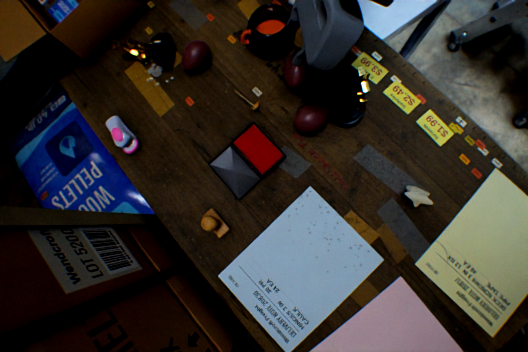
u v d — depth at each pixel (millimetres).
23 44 496
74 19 524
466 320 467
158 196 563
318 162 541
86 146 809
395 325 477
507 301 462
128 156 585
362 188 524
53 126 840
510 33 1432
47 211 320
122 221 466
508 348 462
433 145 523
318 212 524
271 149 540
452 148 518
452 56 1445
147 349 299
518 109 1362
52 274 265
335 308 493
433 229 498
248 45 598
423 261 490
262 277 515
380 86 553
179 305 433
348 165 534
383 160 529
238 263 524
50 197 792
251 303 510
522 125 1305
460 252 486
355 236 510
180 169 568
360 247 506
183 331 386
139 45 560
